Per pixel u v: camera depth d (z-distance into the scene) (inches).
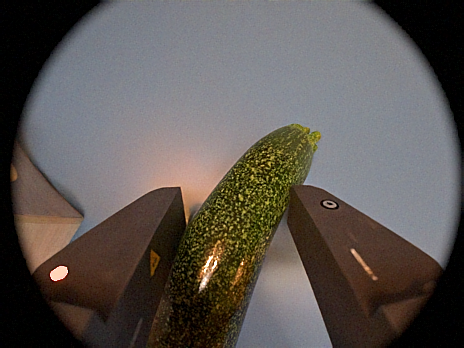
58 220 4.39
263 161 3.96
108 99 5.98
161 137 5.71
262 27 6.46
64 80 6.20
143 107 5.90
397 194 5.34
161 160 5.58
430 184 5.39
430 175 5.44
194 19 6.56
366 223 2.78
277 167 3.88
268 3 6.70
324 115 5.80
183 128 5.76
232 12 6.61
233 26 6.47
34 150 5.71
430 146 5.62
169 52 6.29
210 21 6.53
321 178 5.45
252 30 6.43
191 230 3.69
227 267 3.26
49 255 4.60
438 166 5.49
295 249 5.11
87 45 6.48
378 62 6.20
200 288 3.12
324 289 2.44
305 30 6.43
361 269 2.01
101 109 5.92
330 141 5.65
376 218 5.23
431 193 5.33
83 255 2.22
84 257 2.19
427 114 5.83
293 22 6.51
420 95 5.97
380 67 6.16
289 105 5.87
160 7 6.74
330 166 5.51
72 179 5.51
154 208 3.24
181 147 5.65
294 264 5.04
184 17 6.59
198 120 5.80
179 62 6.20
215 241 3.38
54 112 5.95
